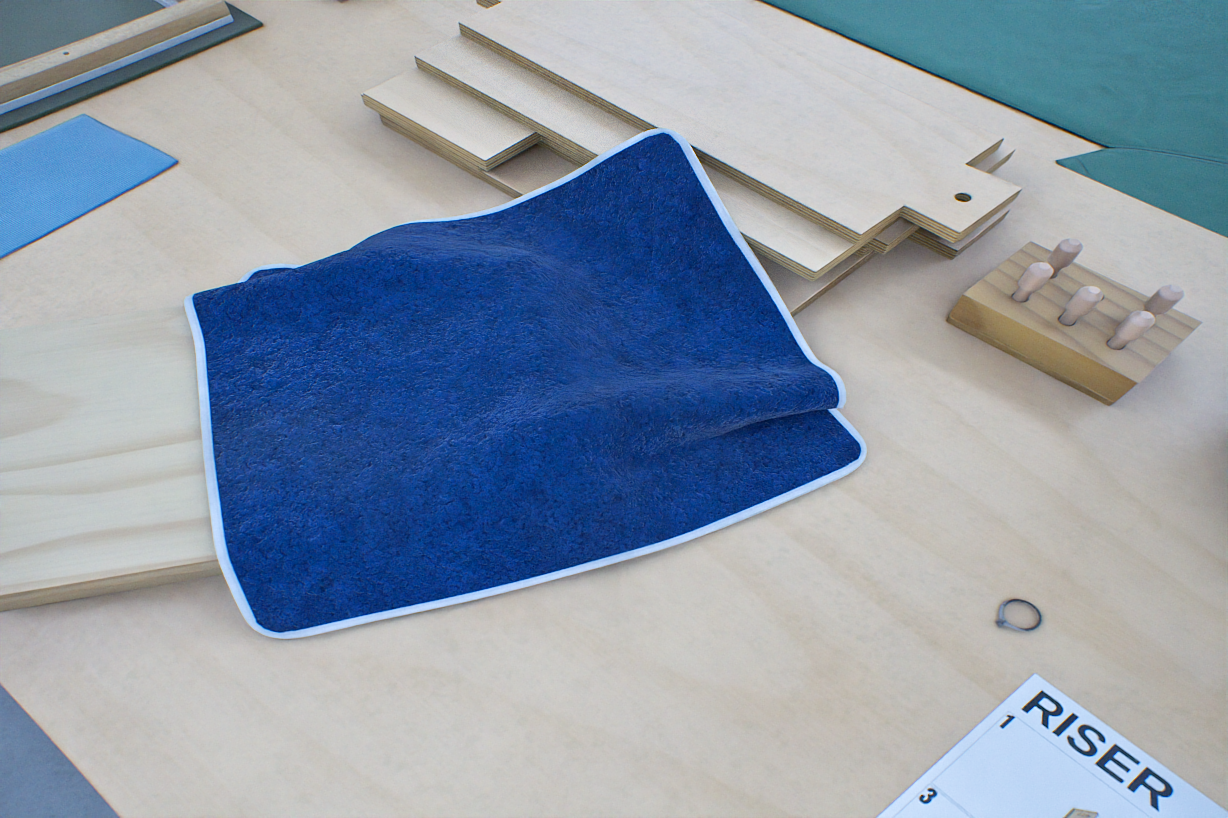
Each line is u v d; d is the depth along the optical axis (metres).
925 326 0.568
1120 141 0.773
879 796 0.415
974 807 0.412
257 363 0.512
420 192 0.634
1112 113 0.792
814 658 0.450
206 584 0.471
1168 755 0.426
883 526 0.490
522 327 0.526
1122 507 0.497
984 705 0.438
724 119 0.590
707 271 0.562
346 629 0.458
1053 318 0.530
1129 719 0.434
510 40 0.636
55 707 0.437
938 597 0.468
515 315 0.531
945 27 0.862
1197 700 0.440
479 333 0.525
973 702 0.438
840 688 0.442
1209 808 0.413
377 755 0.424
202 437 0.485
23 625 0.459
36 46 0.715
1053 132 0.785
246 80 0.702
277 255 0.600
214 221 0.618
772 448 0.513
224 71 0.708
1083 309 0.508
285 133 0.668
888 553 0.482
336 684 0.443
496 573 0.463
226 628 0.458
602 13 0.654
